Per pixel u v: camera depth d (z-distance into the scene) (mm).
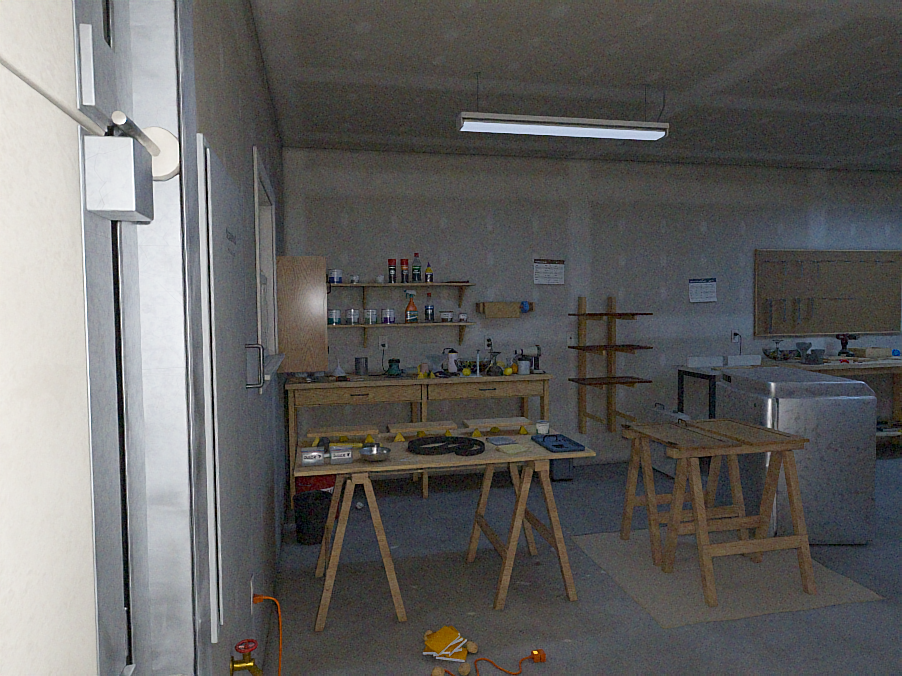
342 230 4891
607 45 2953
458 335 5126
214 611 745
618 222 5386
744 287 5678
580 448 2920
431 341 5080
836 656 2477
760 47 3000
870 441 3539
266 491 2763
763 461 3592
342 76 3313
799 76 3396
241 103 2110
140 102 595
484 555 3503
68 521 430
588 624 2741
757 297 5687
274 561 3144
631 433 3452
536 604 2928
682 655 2494
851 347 5952
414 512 4239
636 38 2879
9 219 355
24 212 374
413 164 4988
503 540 3721
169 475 615
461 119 3219
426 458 2815
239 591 1798
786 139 4726
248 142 2310
